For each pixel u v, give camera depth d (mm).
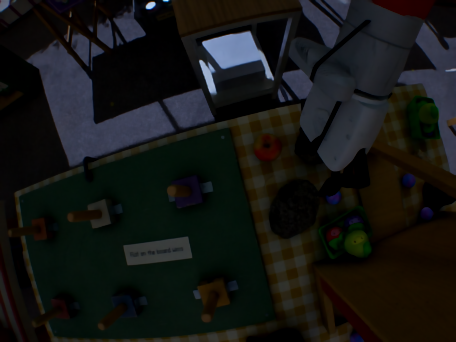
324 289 404
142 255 485
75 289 486
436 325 154
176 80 1310
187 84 1304
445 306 172
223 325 465
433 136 456
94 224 466
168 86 1309
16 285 545
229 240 480
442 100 1221
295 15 582
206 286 445
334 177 275
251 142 507
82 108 1333
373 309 233
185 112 1290
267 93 1149
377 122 202
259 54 1039
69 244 497
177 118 1289
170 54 1329
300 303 473
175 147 502
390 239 442
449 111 1212
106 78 1341
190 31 556
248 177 502
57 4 748
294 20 605
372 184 475
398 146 490
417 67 1249
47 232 477
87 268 489
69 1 767
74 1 781
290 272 480
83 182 507
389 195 470
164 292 477
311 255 481
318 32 1298
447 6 1283
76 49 1384
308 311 470
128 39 1359
